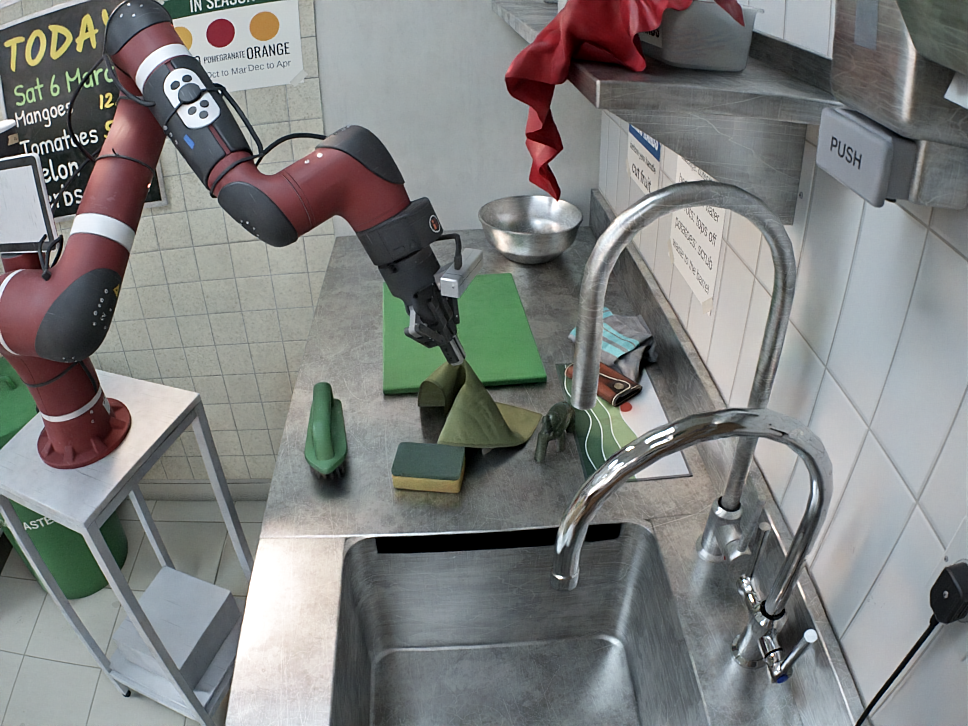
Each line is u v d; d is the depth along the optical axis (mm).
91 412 1110
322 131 1537
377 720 919
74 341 862
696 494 916
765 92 511
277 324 1822
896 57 331
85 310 863
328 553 852
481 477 964
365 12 1387
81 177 1533
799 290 685
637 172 1281
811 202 637
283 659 716
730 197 559
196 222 1642
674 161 1064
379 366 1198
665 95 513
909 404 487
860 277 557
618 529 893
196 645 1436
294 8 1362
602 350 1171
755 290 803
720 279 918
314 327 1314
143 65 789
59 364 1038
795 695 630
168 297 1756
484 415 981
